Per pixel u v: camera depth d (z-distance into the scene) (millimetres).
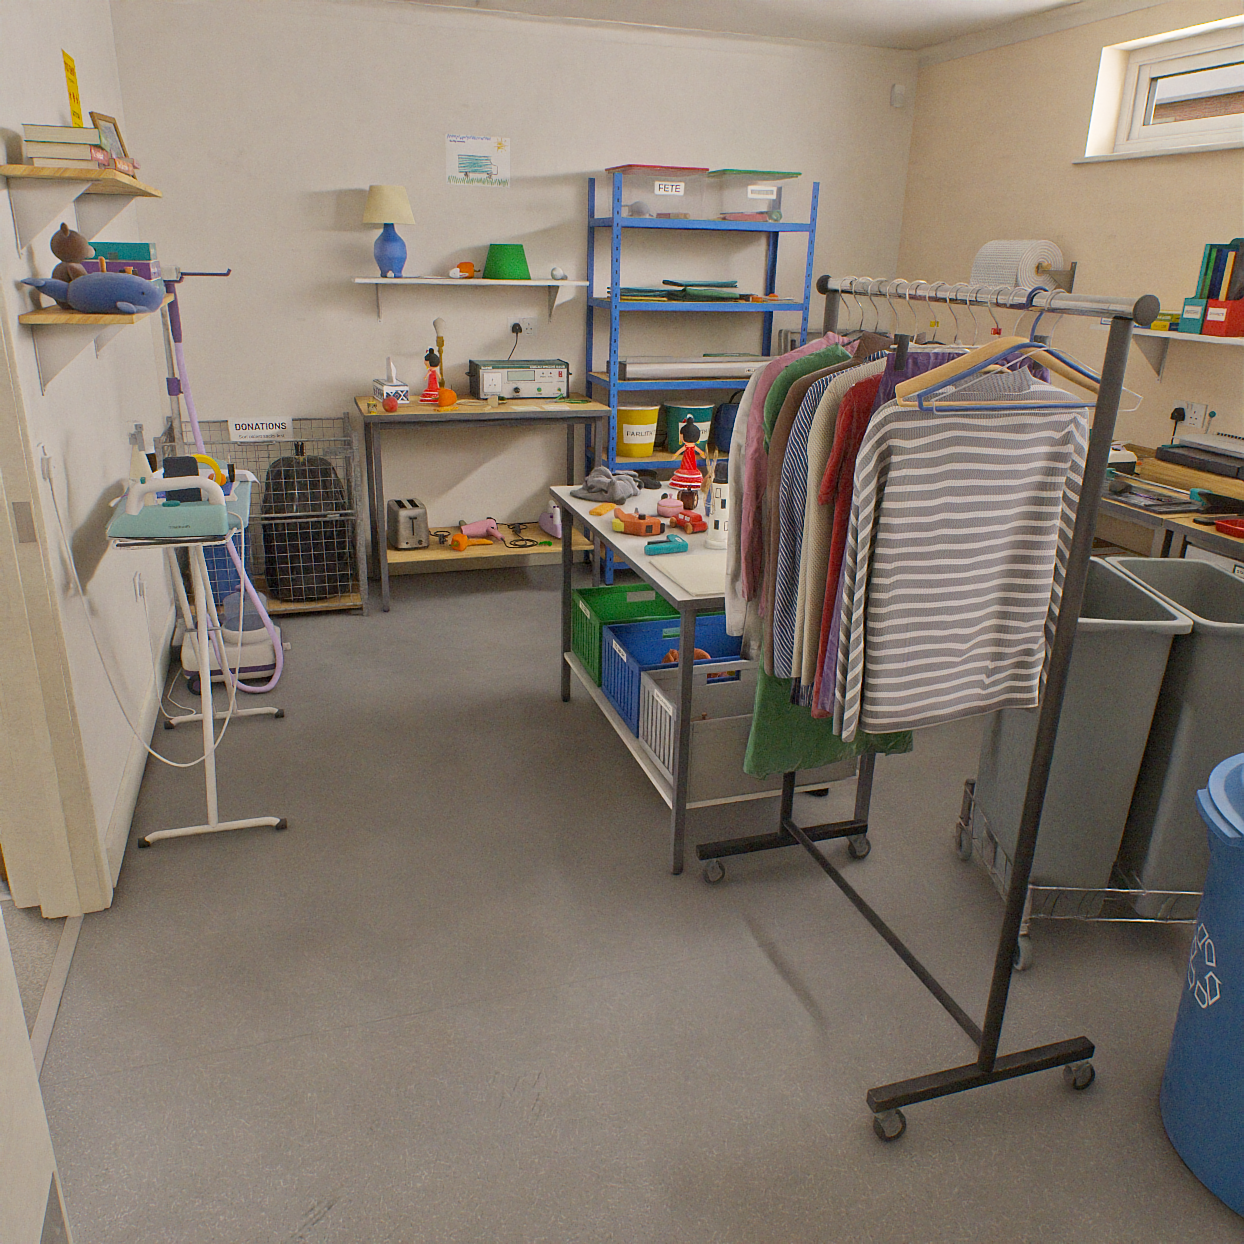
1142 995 2329
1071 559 1607
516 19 4481
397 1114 1961
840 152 5153
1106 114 4106
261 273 4529
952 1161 1889
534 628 4479
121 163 2517
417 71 4454
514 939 2465
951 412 1620
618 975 2351
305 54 4305
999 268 4294
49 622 2272
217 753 3321
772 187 4698
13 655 2271
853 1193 1819
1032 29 4343
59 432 2508
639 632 3313
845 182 5213
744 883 2706
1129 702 2200
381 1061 2087
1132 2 3841
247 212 4433
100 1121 1929
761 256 5207
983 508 1842
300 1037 2145
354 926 2497
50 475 2261
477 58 4509
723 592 2466
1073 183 4212
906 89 5150
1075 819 2309
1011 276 4227
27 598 2241
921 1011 2262
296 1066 2069
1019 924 1832
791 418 2018
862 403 1844
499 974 2345
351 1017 2204
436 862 2764
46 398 2402
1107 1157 1905
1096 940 2513
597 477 3379
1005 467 1830
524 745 3425
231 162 4352
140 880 2655
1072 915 2410
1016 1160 1894
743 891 2672
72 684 2344
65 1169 1828
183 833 2813
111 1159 1850
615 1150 1894
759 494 2214
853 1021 2228
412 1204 1778
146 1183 1805
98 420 3039
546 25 4534
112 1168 1832
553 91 4649
